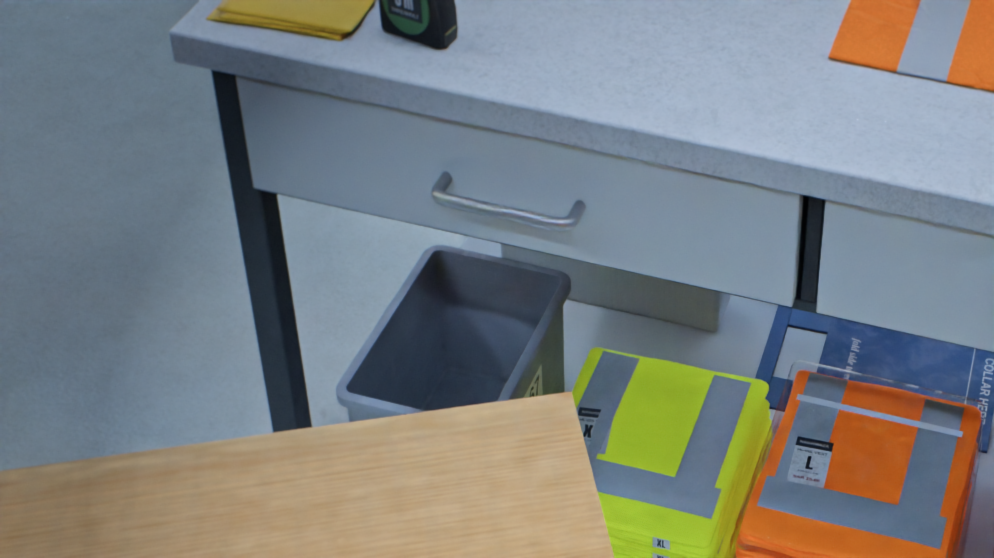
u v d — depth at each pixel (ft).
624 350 7.462
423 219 5.443
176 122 9.675
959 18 5.546
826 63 5.323
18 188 9.132
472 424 4.010
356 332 8.458
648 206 5.190
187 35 5.204
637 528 6.275
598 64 5.231
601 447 6.551
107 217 8.999
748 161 4.956
